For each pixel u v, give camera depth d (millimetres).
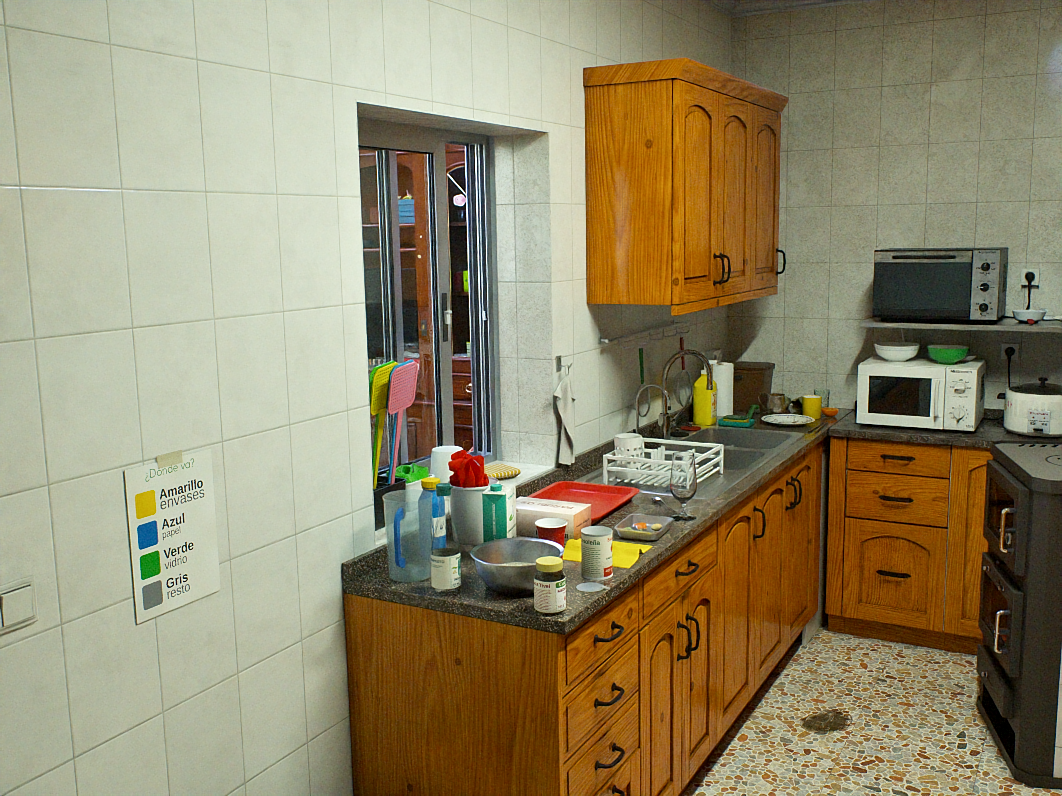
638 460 3296
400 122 2882
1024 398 3972
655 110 3334
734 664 3360
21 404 1709
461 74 2795
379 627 2440
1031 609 3133
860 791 3180
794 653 4218
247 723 2222
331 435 2409
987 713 3663
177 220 1973
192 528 2047
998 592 3593
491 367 3456
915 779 3243
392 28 2518
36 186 1710
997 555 3494
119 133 1846
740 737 3530
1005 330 3969
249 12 2103
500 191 3359
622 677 2532
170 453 1986
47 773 1795
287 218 2236
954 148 4327
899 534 4176
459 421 5239
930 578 4143
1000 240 4294
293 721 2352
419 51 2621
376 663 2461
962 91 4281
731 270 3879
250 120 2123
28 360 1716
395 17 2526
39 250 1721
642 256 3429
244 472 2169
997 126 4238
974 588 4071
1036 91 4152
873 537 4234
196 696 2088
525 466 3424
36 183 1709
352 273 2441
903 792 3170
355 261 2448
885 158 4463
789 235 4709
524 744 2287
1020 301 4292
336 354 2407
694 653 3004
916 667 4064
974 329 4021
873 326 4202
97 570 1861
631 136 3387
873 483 4196
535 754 2277
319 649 2417
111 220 1842
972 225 4337
